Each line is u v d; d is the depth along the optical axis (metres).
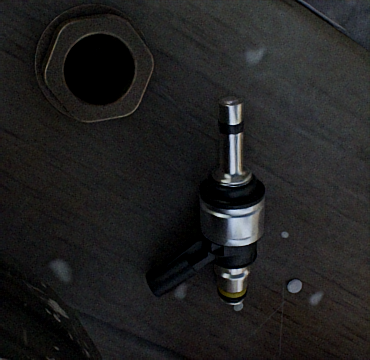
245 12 0.161
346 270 0.192
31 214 0.172
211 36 0.162
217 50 0.164
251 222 0.157
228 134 0.150
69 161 0.168
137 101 0.144
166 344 0.192
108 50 0.160
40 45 0.153
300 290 0.192
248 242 0.160
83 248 0.178
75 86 0.162
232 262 0.166
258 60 0.166
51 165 0.168
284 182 0.179
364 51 0.169
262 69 0.167
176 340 0.192
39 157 0.167
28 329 0.092
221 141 0.153
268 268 0.188
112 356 0.191
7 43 0.156
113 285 0.183
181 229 0.180
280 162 0.177
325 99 0.172
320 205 0.183
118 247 0.179
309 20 0.164
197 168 0.174
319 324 0.197
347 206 0.184
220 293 0.180
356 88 0.172
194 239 0.170
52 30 0.152
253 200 0.154
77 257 0.178
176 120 0.169
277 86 0.169
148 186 0.174
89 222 0.175
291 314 0.194
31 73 0.159
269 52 0.166
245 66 0.166
